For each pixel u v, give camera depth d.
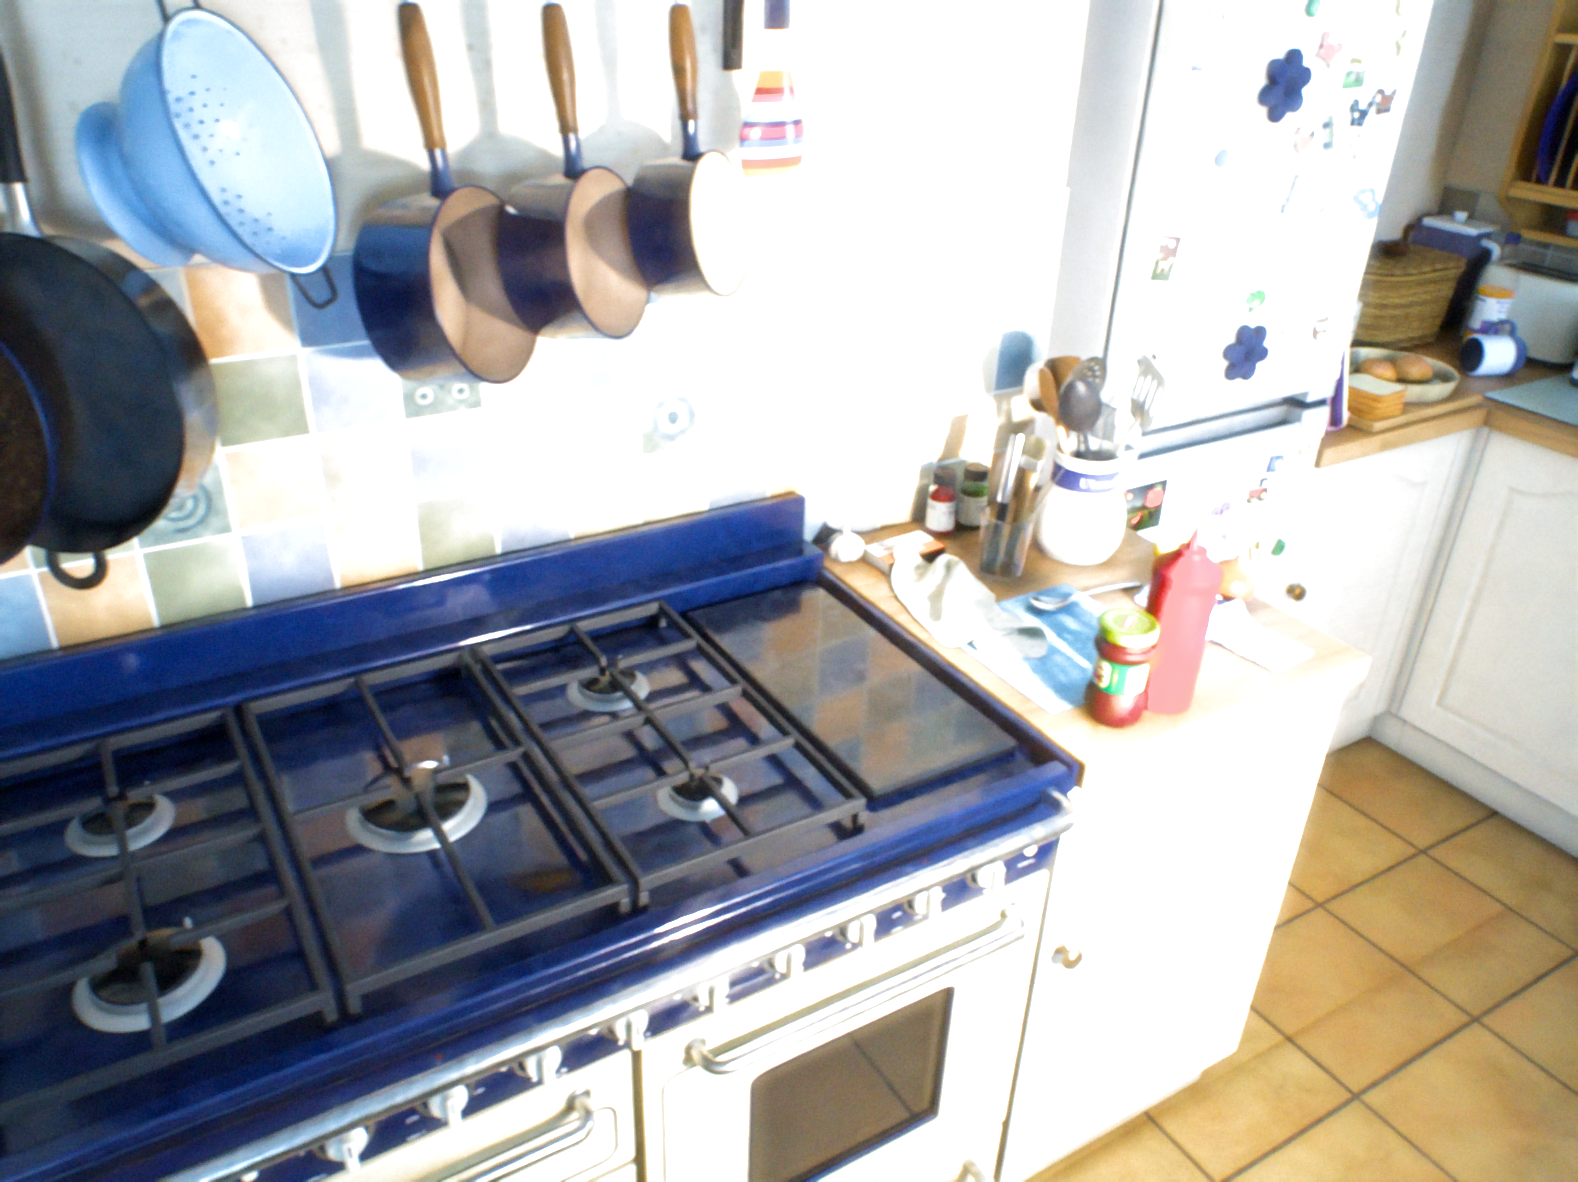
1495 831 2.745
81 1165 0.930
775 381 1.711
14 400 1.084
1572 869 2.639
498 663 1.575
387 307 1.183
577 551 1.624
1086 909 1.583
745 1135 1.390
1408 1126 2.047
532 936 1.153
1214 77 1.754
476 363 1.333
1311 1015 2.253
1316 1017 2.249
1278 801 1.729
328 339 1.372
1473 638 2.710
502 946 1.141
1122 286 1.892
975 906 1.433
